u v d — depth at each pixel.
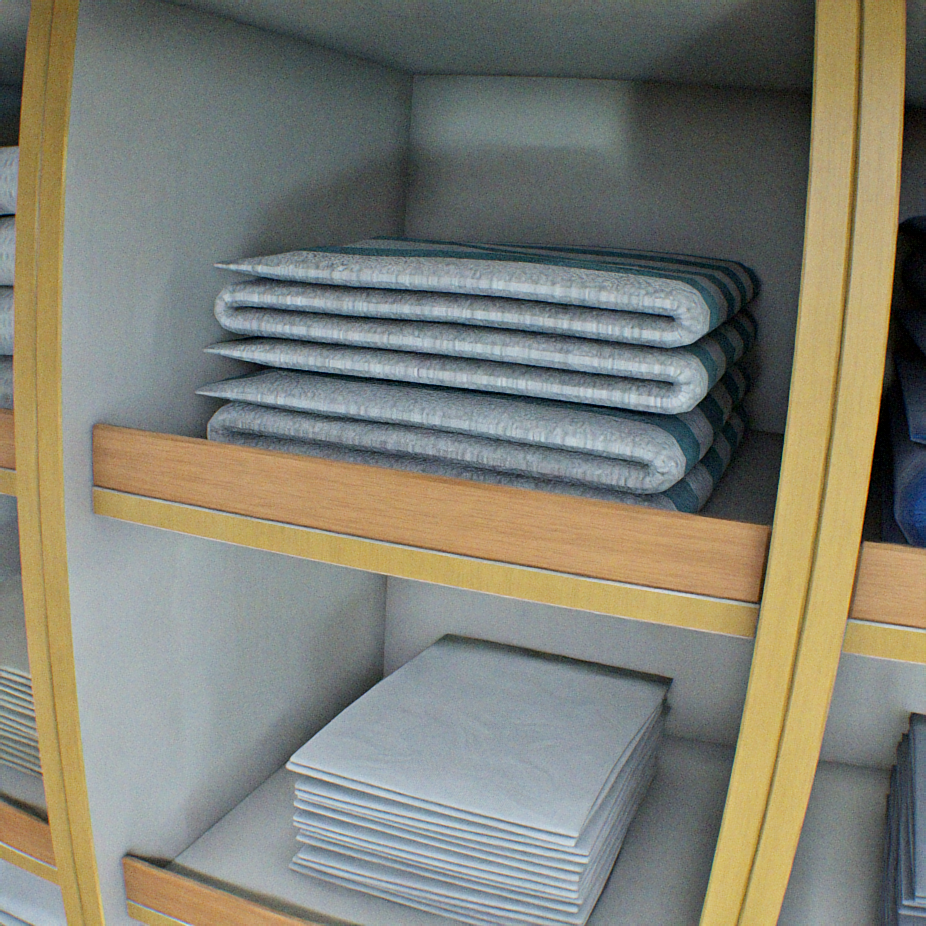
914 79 0.612
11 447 0.583
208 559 0.694
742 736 0.438
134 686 0.628
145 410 0.606
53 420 0.536
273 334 0.555
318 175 0.758
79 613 0.569
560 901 0.623
